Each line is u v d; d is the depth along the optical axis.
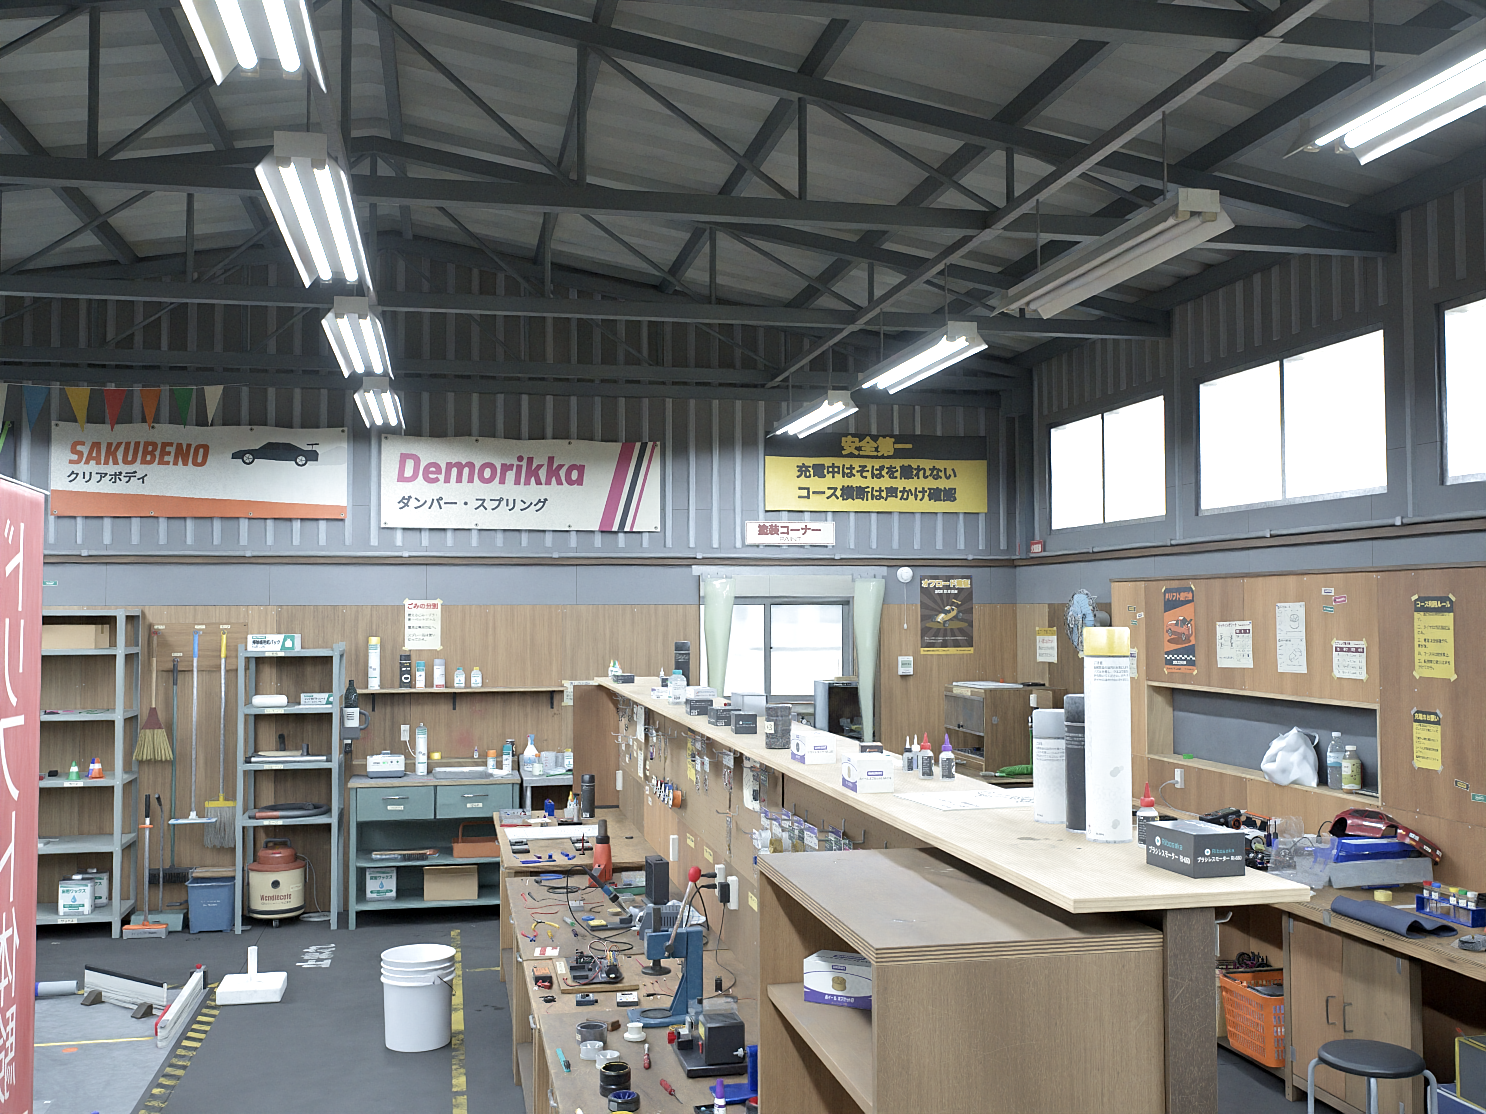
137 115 6.277
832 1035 1.956
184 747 8.292
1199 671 6.818
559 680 8.753
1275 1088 5.272
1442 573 5.156
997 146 5.365
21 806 2.992
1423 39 3.628
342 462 8.515
